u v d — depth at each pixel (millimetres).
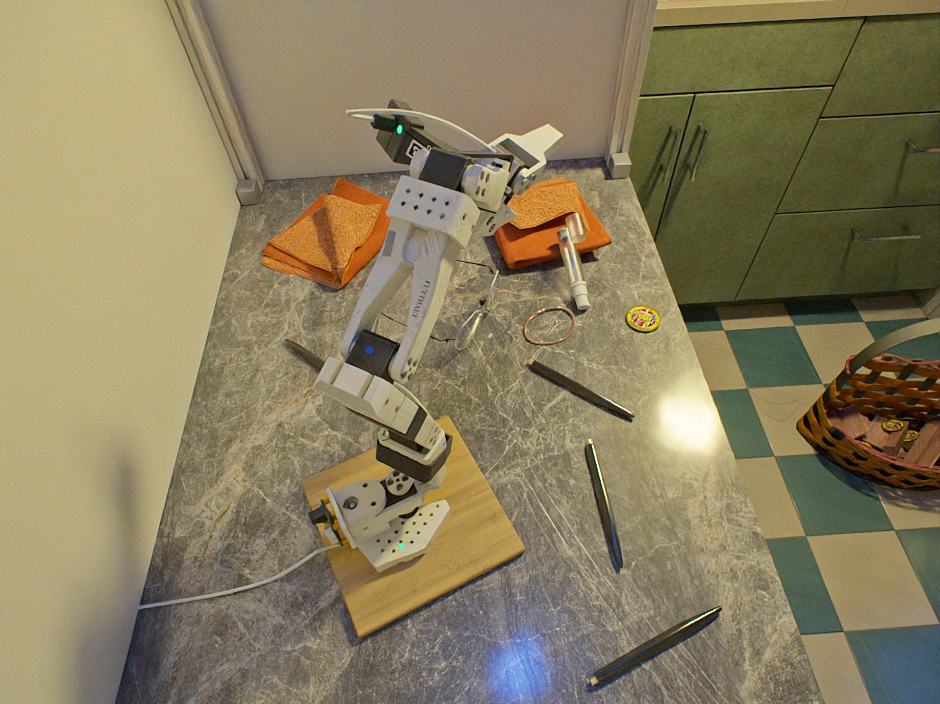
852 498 1374
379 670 523
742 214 1371
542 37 805
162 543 599
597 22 795
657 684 510
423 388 702
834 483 1398
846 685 1147
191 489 634
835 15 1022
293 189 938
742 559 571
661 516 600
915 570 1272
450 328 756
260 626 549
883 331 1665
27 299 446
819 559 1293
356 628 535
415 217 394
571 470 633
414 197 396
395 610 544
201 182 778
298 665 528
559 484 624
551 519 601
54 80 495
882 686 1144
